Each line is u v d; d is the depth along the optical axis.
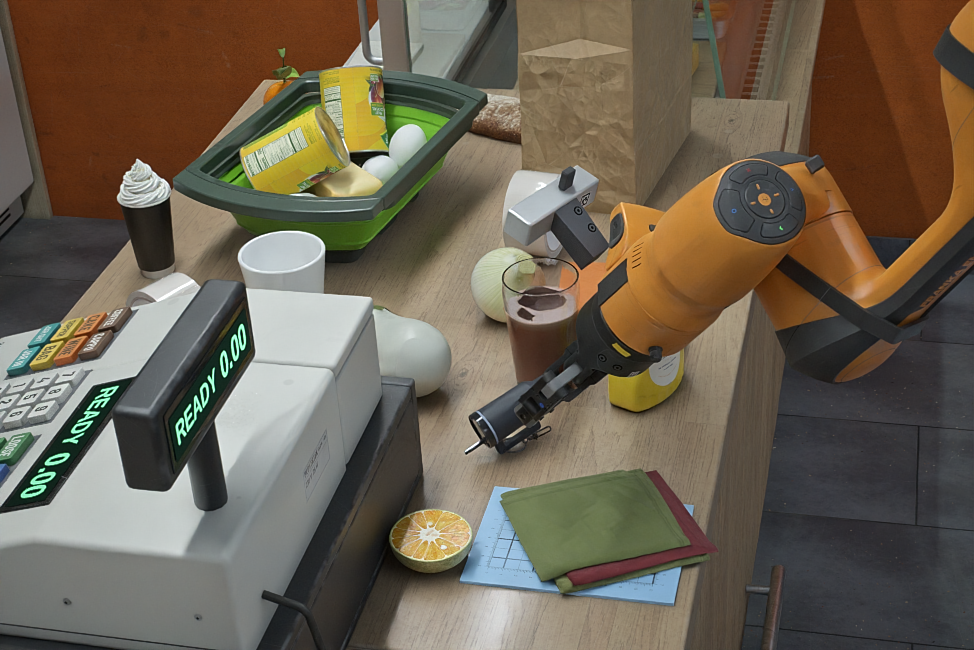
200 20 3.709
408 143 1.996
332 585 1.303
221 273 1.895
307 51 3.688
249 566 1.179
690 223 1.234
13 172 3.899
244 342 1.190
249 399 1.303
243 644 1.181
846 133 3.499
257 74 3.747
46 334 1.484
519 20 1.878
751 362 2.287
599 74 1.874
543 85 1.907
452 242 1.926
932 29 3.342
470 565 1.430
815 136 3.519
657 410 1.616
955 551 2.825
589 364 1.384
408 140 1.997
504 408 1.537
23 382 1.406
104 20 3.765
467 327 1.765
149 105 3.854
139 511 1.189
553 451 1.569
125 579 1.170
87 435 1.280
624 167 1.922
